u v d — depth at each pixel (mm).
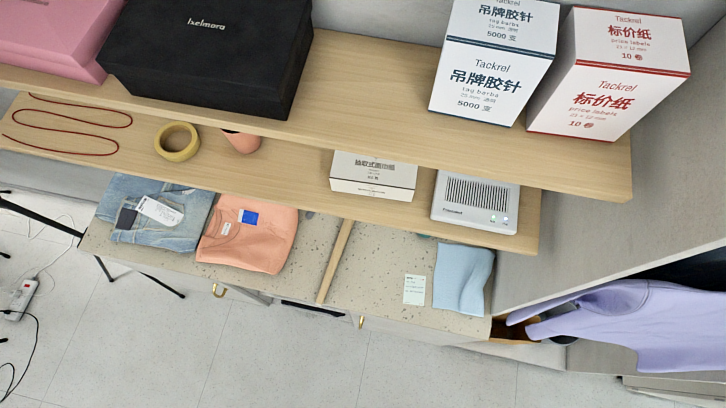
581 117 533
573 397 1964
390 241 1333
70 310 2134
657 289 713
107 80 624
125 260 1341
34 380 2007
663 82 452
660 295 712
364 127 589
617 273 613
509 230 832
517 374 2005
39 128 967
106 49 541
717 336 835
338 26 653
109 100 611
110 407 1959
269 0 573
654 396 1964
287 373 2012
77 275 2205
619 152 571
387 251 1320
